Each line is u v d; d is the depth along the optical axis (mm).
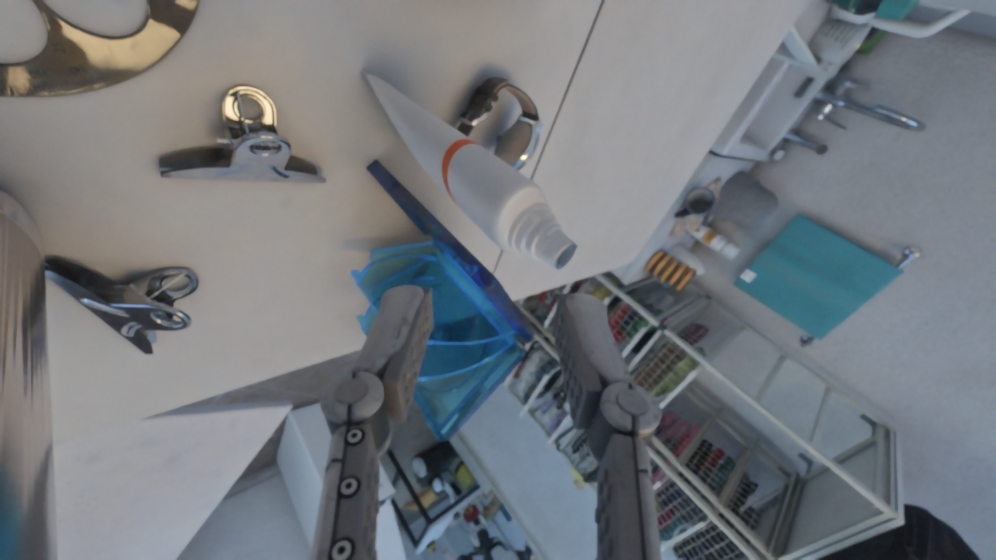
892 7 567
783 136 1413
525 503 2577
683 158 573
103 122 155
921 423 1365
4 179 148
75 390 218
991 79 1110
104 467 349
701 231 1518
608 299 1503
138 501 405
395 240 302
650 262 1471
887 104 1268
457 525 5500
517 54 262
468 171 162
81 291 178
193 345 247
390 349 83
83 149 156
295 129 203
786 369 1635
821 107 1338
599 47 308
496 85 243
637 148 460
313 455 1882
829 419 1560
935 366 1311
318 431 1993
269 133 167
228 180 194
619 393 76
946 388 1302
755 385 1736
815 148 1353
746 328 1631
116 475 363
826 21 703
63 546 378
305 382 1958
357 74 205
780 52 793
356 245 280
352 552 51
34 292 127
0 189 149
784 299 1521
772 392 1692
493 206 154
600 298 1668
